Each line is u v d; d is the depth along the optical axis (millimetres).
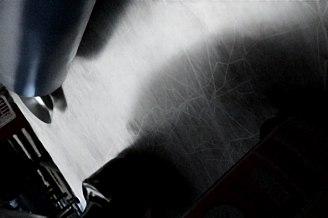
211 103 119
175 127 147
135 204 191
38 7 104
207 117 126
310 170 75
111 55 157
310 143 78
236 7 90
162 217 219
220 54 104
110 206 188
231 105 112
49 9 105
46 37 121
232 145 123
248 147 117
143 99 156
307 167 75
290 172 75
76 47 148
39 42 124
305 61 83
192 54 113
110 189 189
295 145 78
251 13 88
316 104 83
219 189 74
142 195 198
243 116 110
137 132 180
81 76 198
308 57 82
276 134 80
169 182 182
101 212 194
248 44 94
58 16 110
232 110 113
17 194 5867
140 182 194
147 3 117
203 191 158
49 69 149
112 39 148
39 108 279
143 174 194
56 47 130
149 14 120
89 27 159
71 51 144
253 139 113
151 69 137
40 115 280
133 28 132
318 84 84
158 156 175
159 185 195
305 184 74
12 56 139
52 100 271
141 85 150
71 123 264
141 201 198
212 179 146
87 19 129
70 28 121
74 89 219
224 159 132
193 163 152
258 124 107
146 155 186
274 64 91
